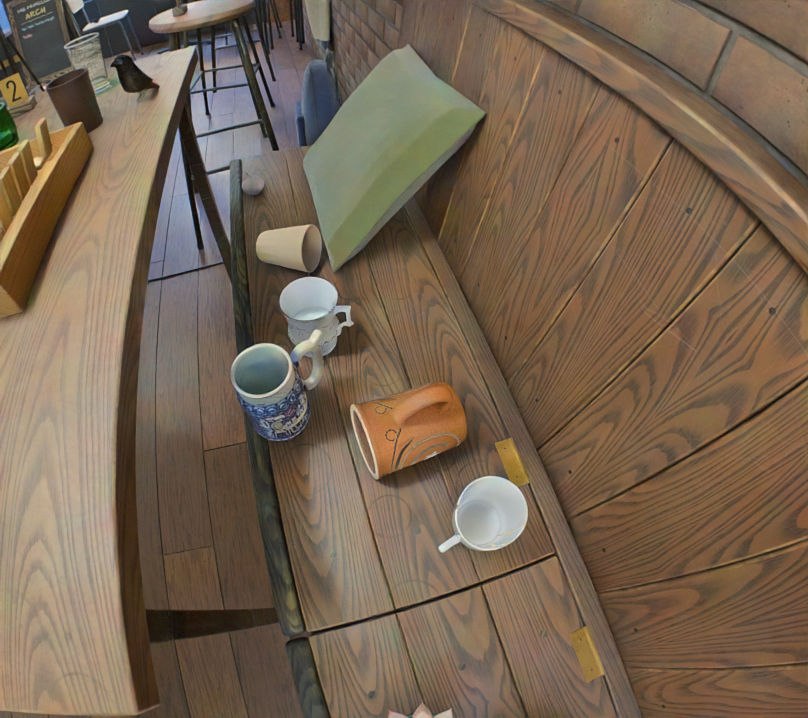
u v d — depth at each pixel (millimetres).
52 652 163
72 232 347
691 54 275
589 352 451
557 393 520
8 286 269
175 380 1092
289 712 691
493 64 503
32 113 534
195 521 896
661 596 368
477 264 667
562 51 364
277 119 1920
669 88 277
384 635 437
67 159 371
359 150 668
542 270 509
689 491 334
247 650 754
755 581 260
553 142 436
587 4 364
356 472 554
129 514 233
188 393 1074
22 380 255
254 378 521
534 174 483
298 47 2620
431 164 612
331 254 724
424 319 689
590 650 430
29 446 229
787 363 234
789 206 201
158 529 874
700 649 311
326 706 391
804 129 205
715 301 288
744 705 248
